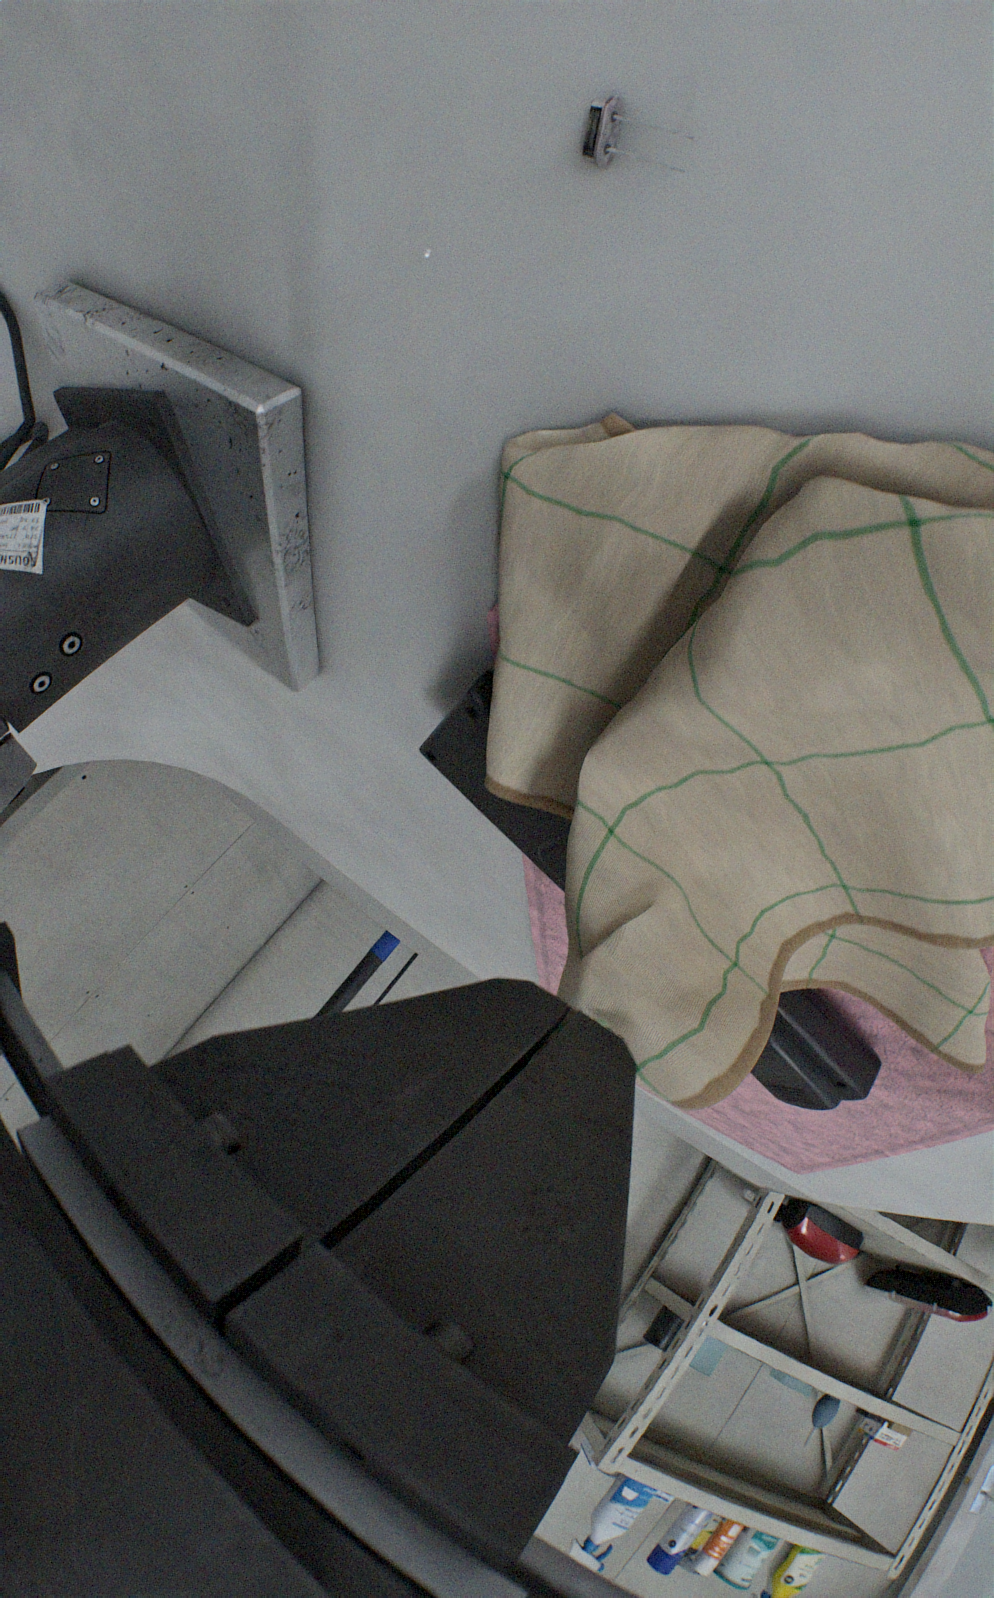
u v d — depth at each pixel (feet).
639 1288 4.101
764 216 0.208
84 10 0.238
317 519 0.588
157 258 0.425
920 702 0.290
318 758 1.113
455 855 1.032
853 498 0.243
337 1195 0.218
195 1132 0.203
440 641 0.616
